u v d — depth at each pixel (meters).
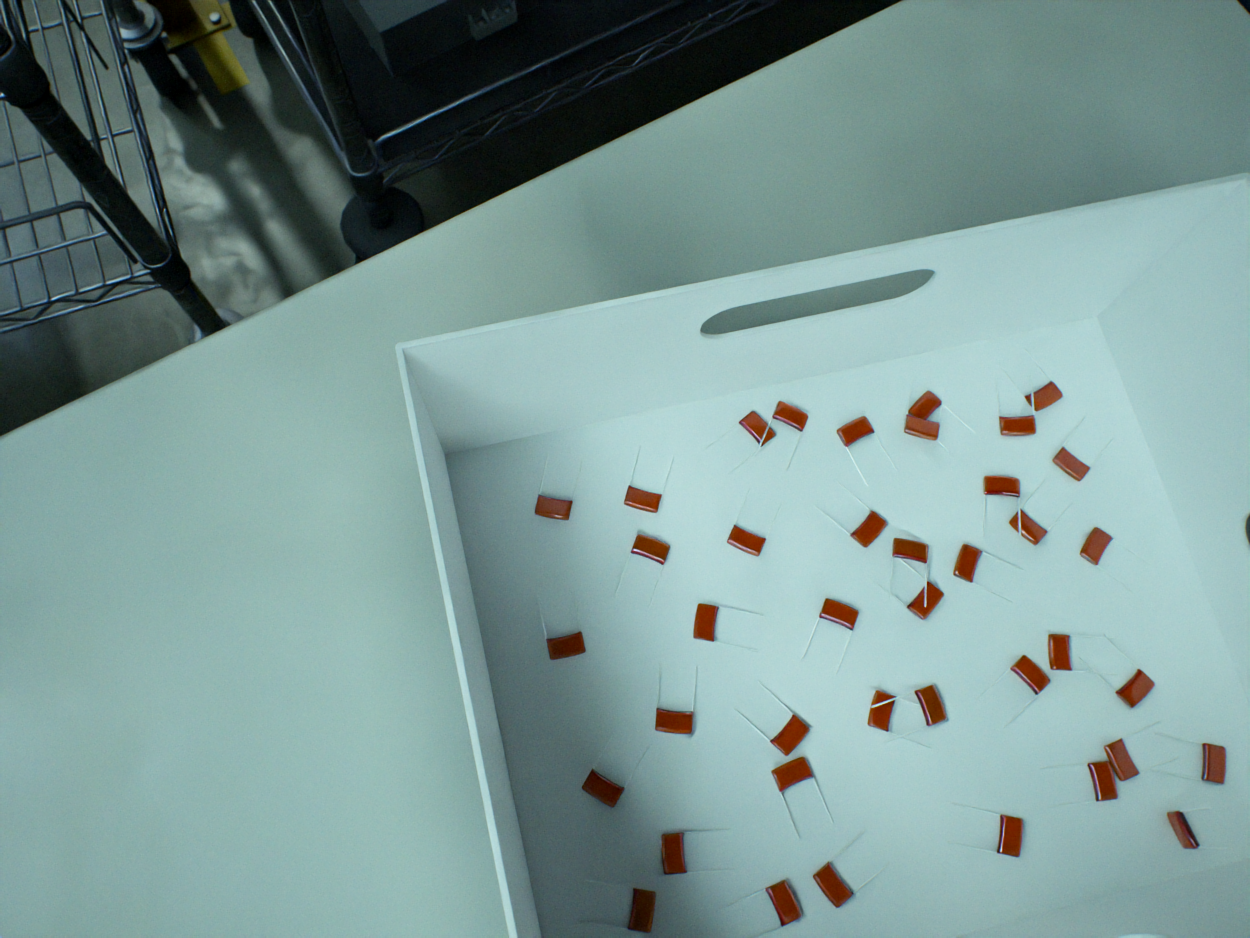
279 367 0.485
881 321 0.443
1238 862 0.432
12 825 0.426
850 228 0.515
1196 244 0.424
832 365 0.482
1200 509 0.457
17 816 0.427
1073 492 0.478
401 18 1.004
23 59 0.703
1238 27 0.556
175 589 0.455
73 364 1.268
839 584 0.462
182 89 1.380
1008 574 0.466
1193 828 0.438
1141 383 0.479
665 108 1.394
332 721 0.442
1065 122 0.536
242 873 0.424
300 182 1.346
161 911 0.419
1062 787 0.441
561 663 0.449
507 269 0.503
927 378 0.491
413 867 0.426
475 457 0.473
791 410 0.479
